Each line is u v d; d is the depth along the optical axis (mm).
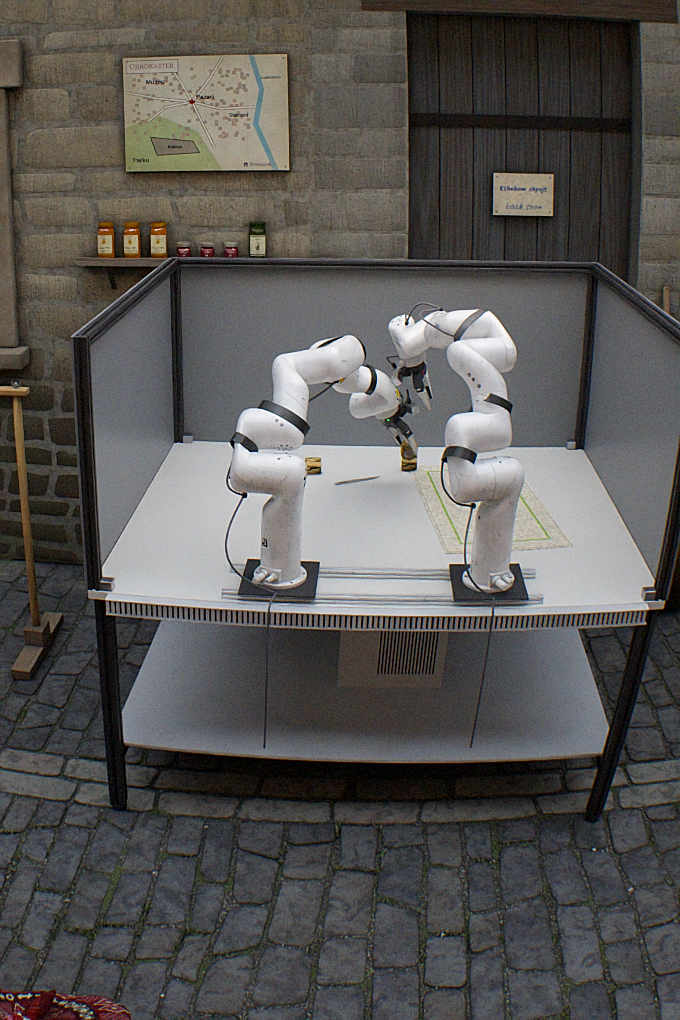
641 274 3260
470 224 3480
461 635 2766
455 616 1990
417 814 2233
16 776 2474
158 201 3538
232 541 2442
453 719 2327
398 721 2348
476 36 3349
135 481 2663
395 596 2060
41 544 3887
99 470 2295
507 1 3177
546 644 2647
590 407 2869
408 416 3059
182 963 1735
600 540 2271
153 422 2886
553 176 3361
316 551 2361
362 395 2545
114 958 1755
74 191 3588
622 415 2471
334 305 3044
